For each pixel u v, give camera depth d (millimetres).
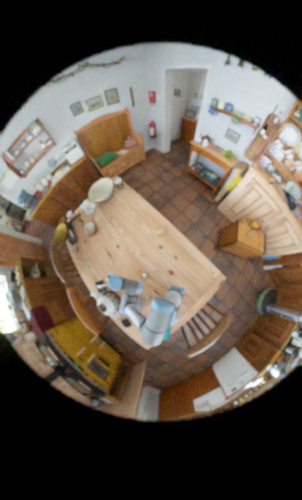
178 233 733
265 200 799
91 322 447
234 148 985
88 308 1139
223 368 517
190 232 1524
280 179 660
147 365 799
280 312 540
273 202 714
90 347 614
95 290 602
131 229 746
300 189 473
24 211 1798
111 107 780
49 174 847
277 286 1090
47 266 1078
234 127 716
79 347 481
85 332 767
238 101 353
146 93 801
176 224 1564
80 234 739
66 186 1092
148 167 1981
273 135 395
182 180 1847
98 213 795
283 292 876
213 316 1117
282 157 461
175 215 1610
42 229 1590
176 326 528
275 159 538
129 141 1486
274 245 988
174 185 1802
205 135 1053
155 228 746
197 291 608
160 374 702
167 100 891
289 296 692
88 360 382
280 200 608
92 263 666
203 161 1632
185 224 1563
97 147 1282
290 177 535
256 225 908
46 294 701
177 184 1810
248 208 1099
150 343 194
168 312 233
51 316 537
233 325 1019
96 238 727
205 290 607
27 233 1565
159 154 2149
